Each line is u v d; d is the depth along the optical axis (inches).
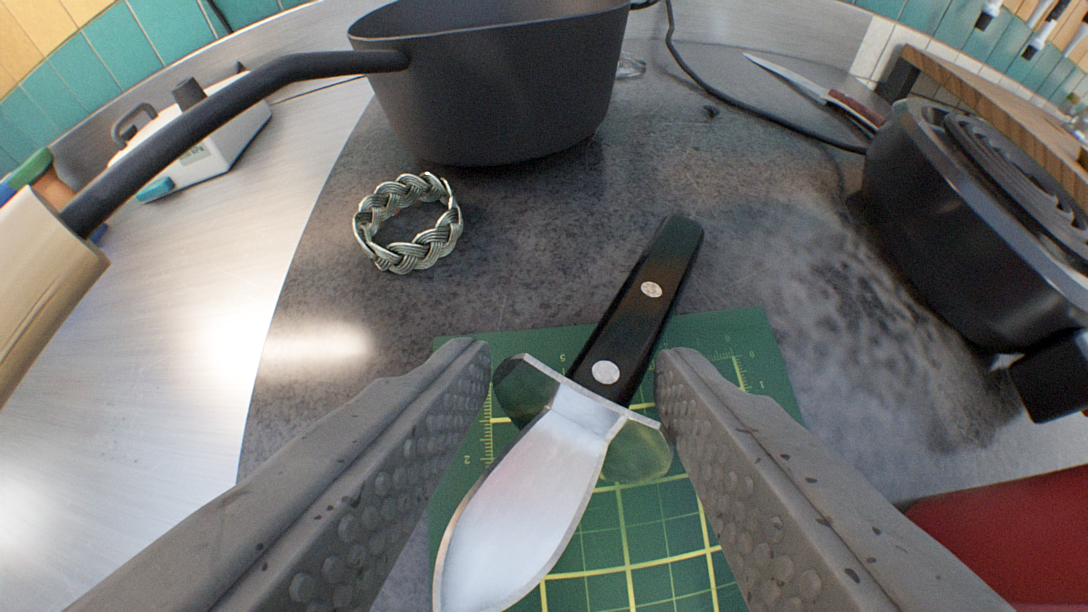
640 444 2.90
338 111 10.99
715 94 9.50
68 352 5.37
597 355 3.57
